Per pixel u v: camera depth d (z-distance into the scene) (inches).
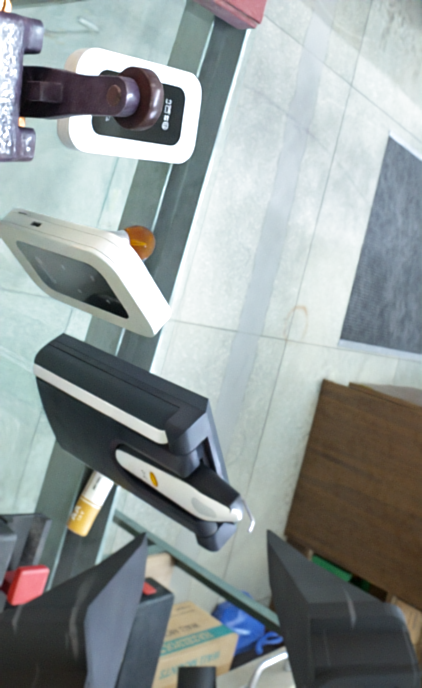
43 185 56.94
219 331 76.54
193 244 71.84
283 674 39.97
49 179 57.34
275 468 88.18
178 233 18.76
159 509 13.32
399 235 108.74
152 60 64.93
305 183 86.81
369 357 105.29
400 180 107.16
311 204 88.34
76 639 7.27
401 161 106.77
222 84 19.55
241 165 76.65
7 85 10.27
